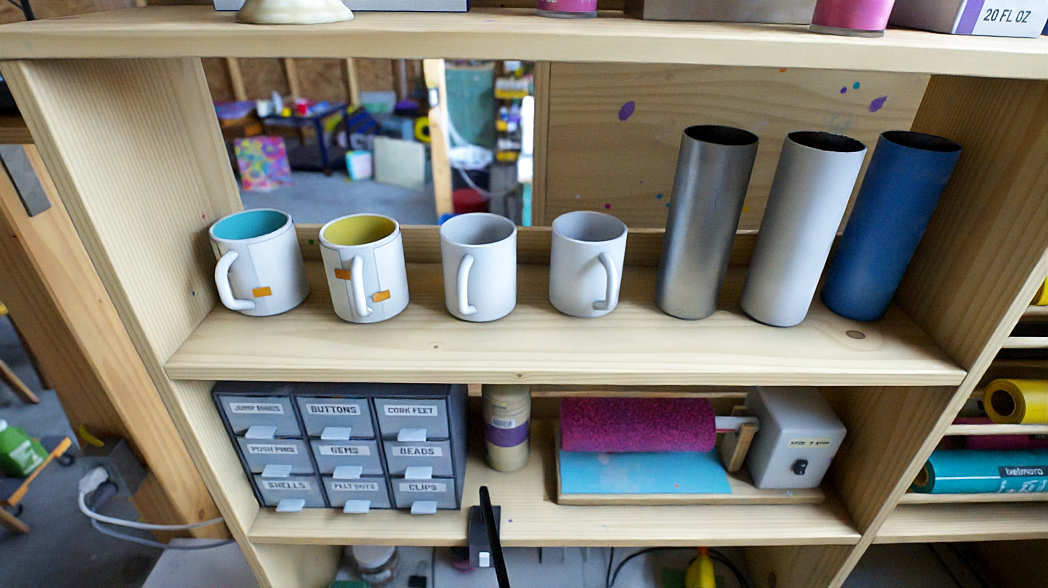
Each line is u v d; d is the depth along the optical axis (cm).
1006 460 65.2
